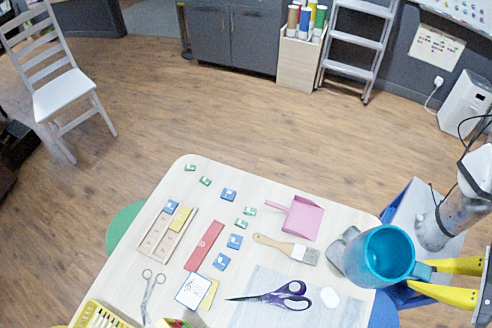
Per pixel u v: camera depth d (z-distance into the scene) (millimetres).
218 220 673
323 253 607
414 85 1792
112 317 498
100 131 1693
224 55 1967
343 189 1364
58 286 1003
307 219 667
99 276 564
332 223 659
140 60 2329
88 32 2865
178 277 574
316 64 1678
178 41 2560
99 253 1136
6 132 1564
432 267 264
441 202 672
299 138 1610
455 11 1169
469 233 1127
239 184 744
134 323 496
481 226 1142
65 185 1397
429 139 1607
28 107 1972
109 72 2224
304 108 1797
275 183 745
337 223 658
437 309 897
